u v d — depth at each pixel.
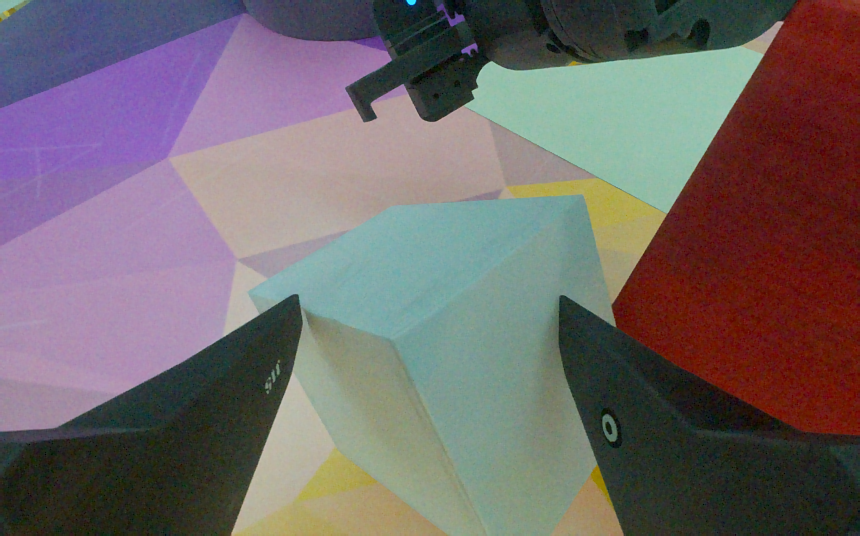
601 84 0.381
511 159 0.341
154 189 0.344
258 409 0.102
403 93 0.390
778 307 0.111
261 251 0.307
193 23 0.472
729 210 0.103
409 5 0.209
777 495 0.057
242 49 0.441
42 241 0.323
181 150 0.367
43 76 0.435
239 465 0.096
